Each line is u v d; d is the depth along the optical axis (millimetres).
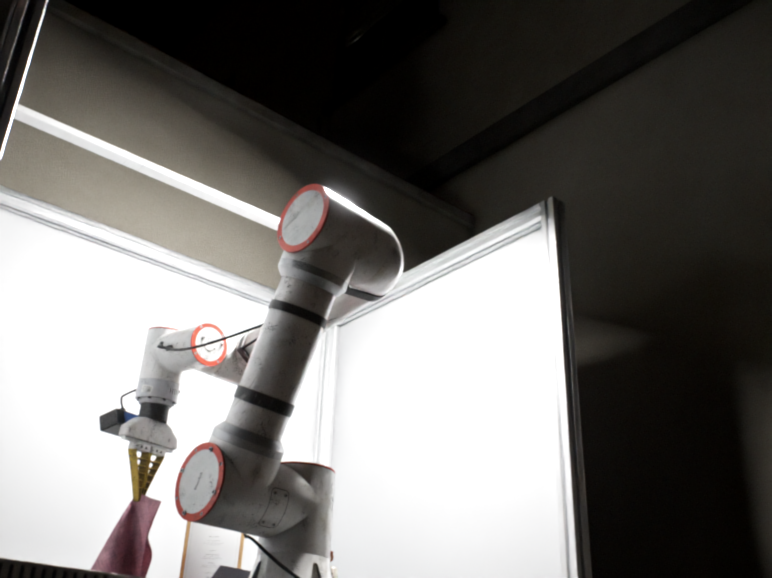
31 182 2316
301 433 2471
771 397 2309
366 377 2459
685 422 2485
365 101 4617
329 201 1288
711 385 2459
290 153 3004
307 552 1296
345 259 1311
